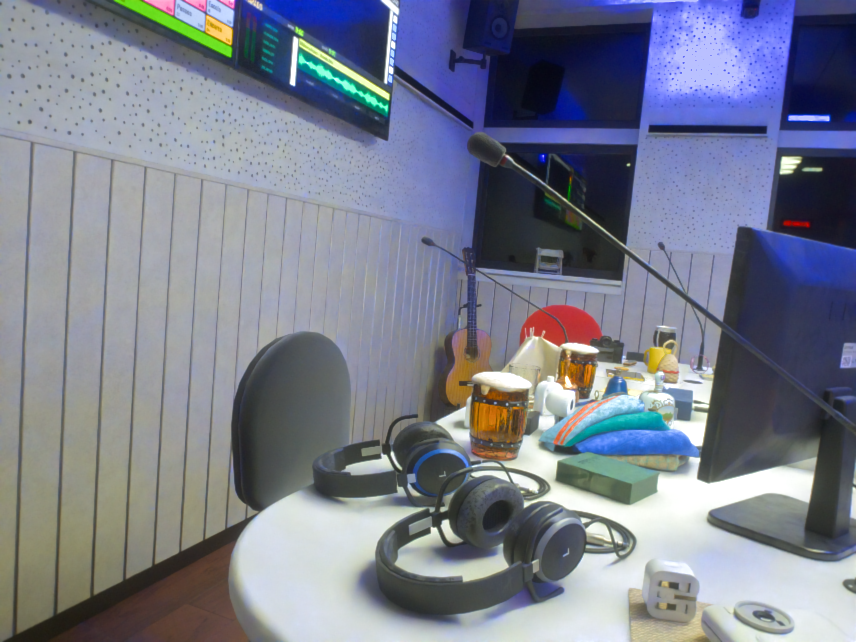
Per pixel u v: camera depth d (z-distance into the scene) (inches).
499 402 44.78
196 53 78.76
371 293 128.24
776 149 143.62
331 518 32.99
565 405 52.74
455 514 29.71
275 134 94.75
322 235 109.40
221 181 85.31
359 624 23.65
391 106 126.99
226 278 88.48
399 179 134.01
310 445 57.70
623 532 34.43
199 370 85.67
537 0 155.44
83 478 70.74
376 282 129.80
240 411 50.78
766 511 38.46
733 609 24.10
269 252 96.60
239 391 51.62
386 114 118.37
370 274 126.92
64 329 66.50
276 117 94.49
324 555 28.85
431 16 138.96
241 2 80.14
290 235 100.96
